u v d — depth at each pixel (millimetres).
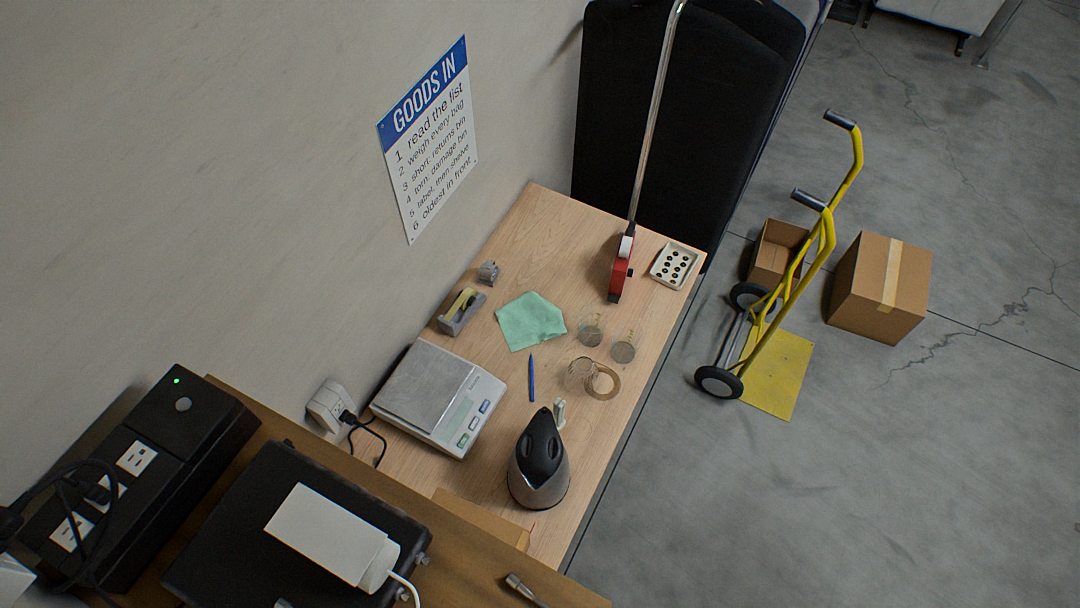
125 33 646
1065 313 2806
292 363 1182
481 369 1564
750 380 2598
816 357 2668
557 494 1382
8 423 706
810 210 3103
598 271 1796
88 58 623
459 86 1316
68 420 778
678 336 2712
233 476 824
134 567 739
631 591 2172
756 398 2556
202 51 736
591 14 1654
